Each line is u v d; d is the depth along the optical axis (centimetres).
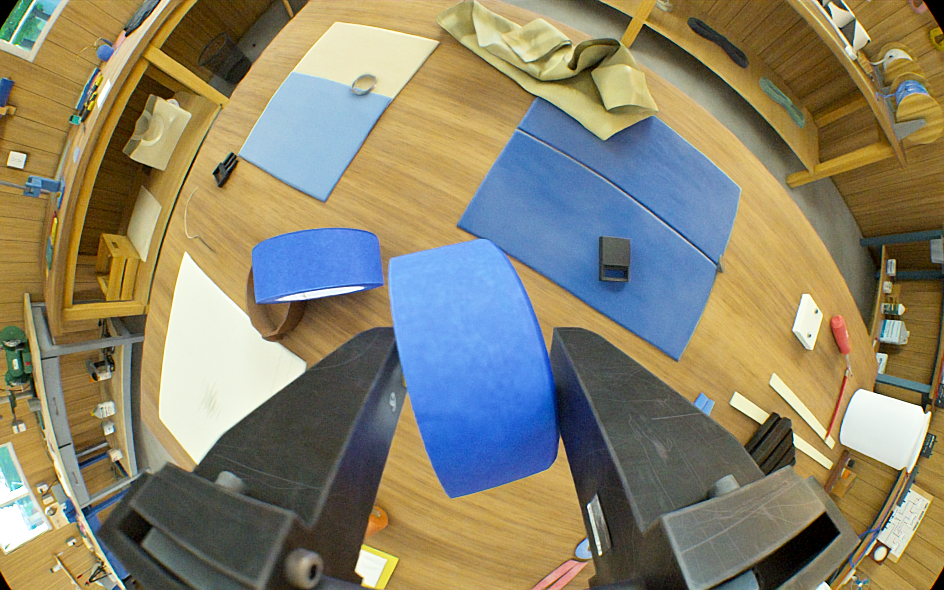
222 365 29.9
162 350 30.9
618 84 21.7
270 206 28.7
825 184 92.6
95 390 98.3
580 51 21.8
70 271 45.4
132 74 38.3
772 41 59.2
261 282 17.2
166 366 30.8
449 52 26.9
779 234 25.5
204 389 30.4
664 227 26.5
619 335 27.4
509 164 27.1
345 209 28.3
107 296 75.8
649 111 25.6
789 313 25.8
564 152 26.8
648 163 26.3
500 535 29.0
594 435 5.5
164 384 31.0
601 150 26.6
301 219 28.6
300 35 27.7
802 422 26.0
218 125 28.8
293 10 106.3
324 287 17.8
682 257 26.6
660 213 26.5
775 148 95.6
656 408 5.5
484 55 25.5
